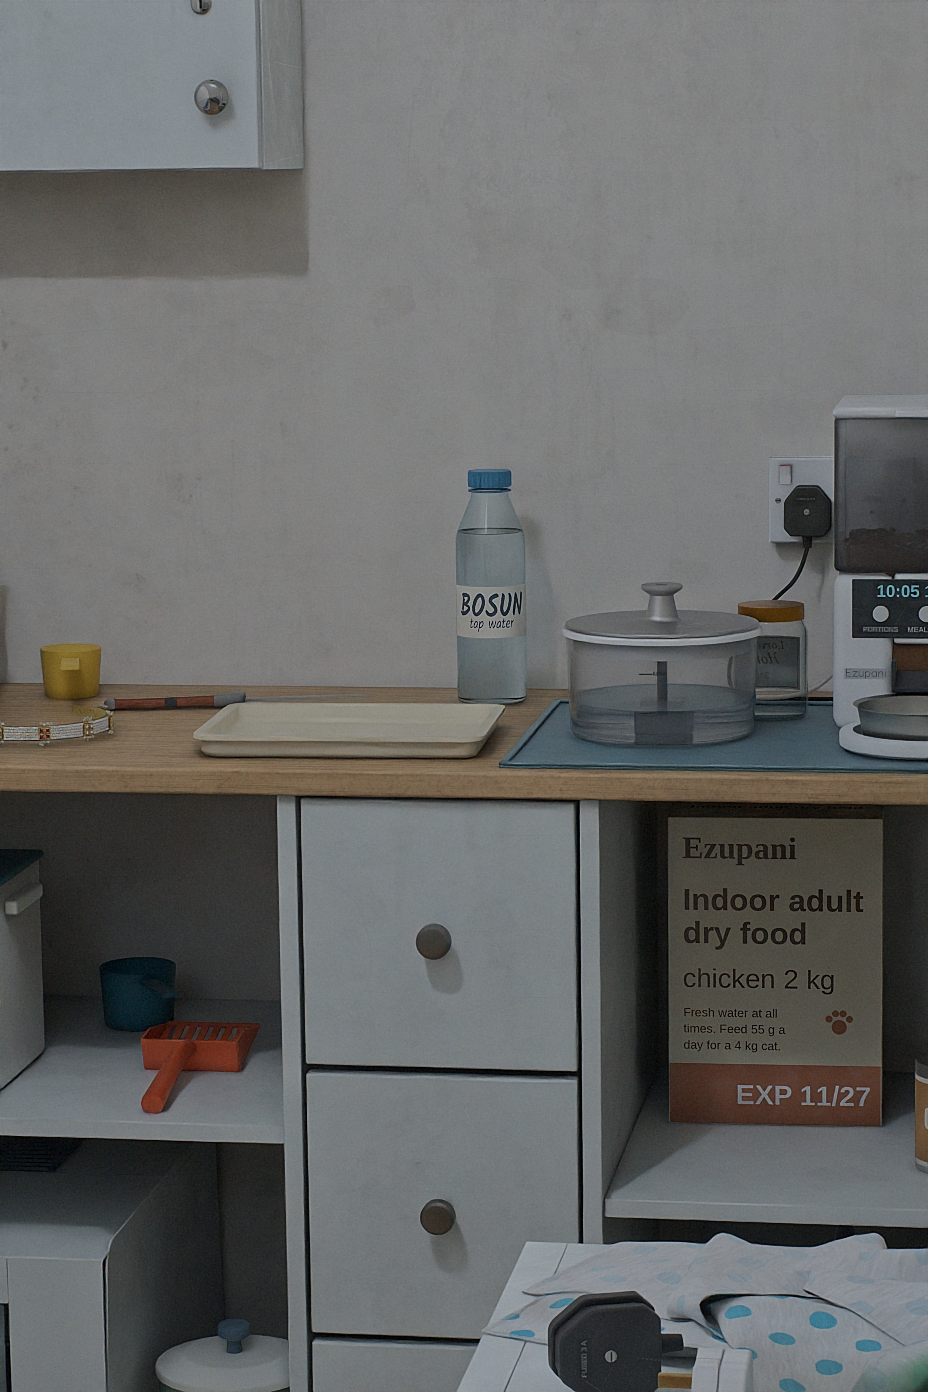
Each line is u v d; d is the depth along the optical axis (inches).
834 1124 136.52
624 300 141.70
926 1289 68.93
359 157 142.49
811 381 141.02
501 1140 127.35
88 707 140.97
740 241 140.61
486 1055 126.95
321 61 142.14
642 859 139.23
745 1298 68.82
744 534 142.38
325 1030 127.76
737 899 135.63
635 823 136.60
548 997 126.26
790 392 141.21
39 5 135.20
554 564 143.79
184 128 135.05
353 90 142.12
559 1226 127.50
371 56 141.79
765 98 139.60
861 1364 66.85
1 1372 152.08
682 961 136.27
